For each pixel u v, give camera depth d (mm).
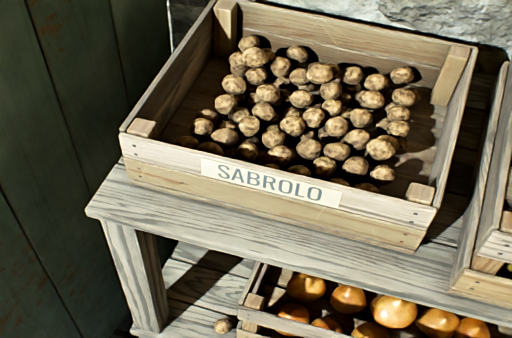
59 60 794
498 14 877
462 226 755
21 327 1001
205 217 775
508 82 781
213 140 779
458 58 816
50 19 743
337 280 738
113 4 852
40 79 775
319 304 1165
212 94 898
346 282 736
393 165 825
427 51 853
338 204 702
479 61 955
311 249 751
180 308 1160
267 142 779
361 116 806
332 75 826
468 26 907
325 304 1166
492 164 701
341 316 1151
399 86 920
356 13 947
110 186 801
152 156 731
